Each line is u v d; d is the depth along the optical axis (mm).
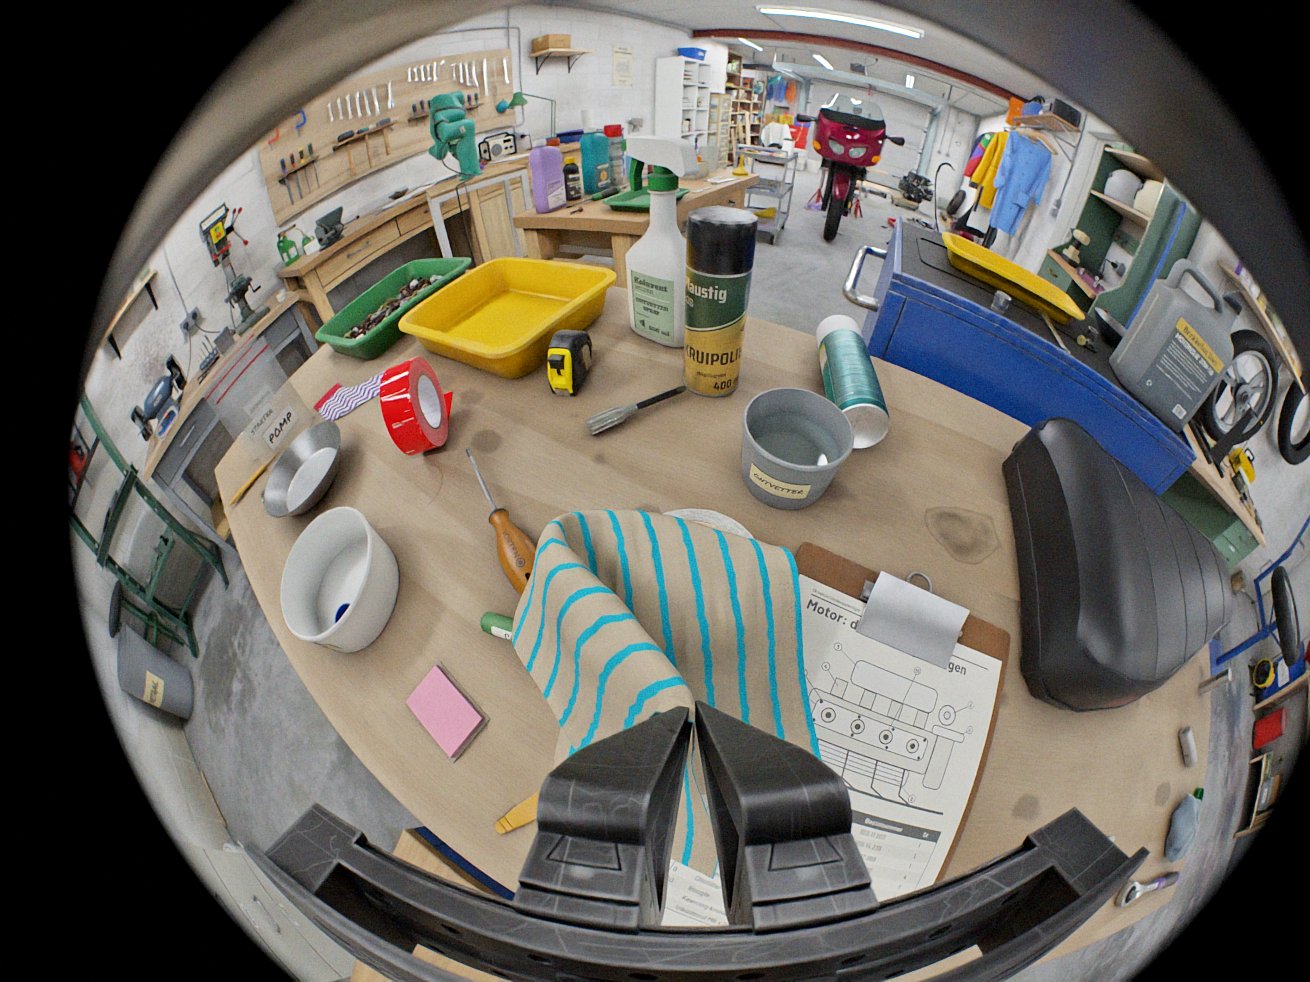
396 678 233
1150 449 383
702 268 315
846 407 363
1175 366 298
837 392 382
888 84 3177
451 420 401
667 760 71
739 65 4017
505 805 193
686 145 299
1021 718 238
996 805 195
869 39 2051
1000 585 316
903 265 487
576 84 2121
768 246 2871
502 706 238
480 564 303
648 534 259
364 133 933
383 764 187
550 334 445
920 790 210
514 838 179
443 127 917
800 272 2576
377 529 310
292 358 1323
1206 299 591
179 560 665
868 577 316
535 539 322
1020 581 304
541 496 348
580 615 174
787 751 72
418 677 238
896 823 196
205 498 858
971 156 2737
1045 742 221
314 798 539
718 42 3150
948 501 373
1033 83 1321
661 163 316
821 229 3363
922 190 4526
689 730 115
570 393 425
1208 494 931
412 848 171
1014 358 443
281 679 748
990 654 273
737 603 245
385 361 476
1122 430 402
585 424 385
